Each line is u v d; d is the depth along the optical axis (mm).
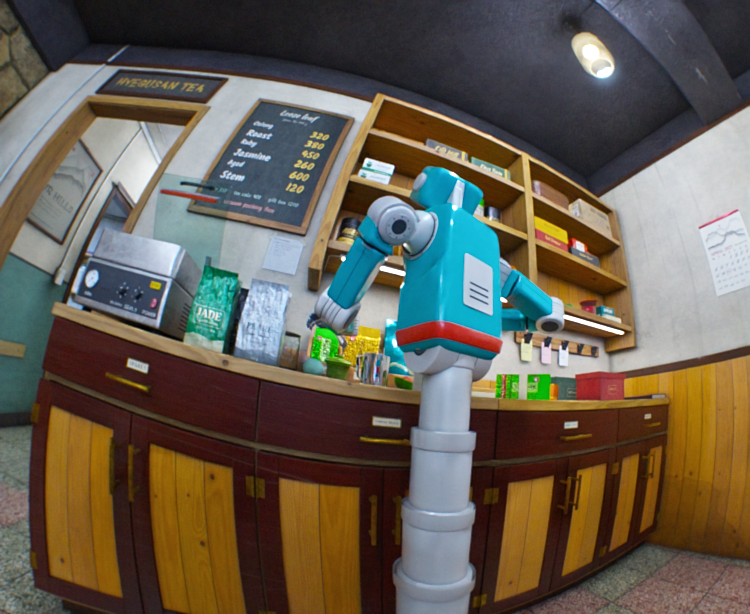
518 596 663
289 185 1112
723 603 419
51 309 734
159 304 457
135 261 431
